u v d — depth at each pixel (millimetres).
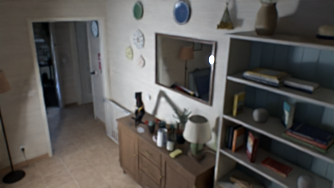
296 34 1733
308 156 1814
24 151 3555
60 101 5526
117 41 3746
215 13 2235
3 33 3028
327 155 1462
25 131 3494
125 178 3382
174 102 2956
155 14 2907
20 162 3551
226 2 2123
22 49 3207
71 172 3482
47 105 5723
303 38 1583
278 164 1856
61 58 5299
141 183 3047
